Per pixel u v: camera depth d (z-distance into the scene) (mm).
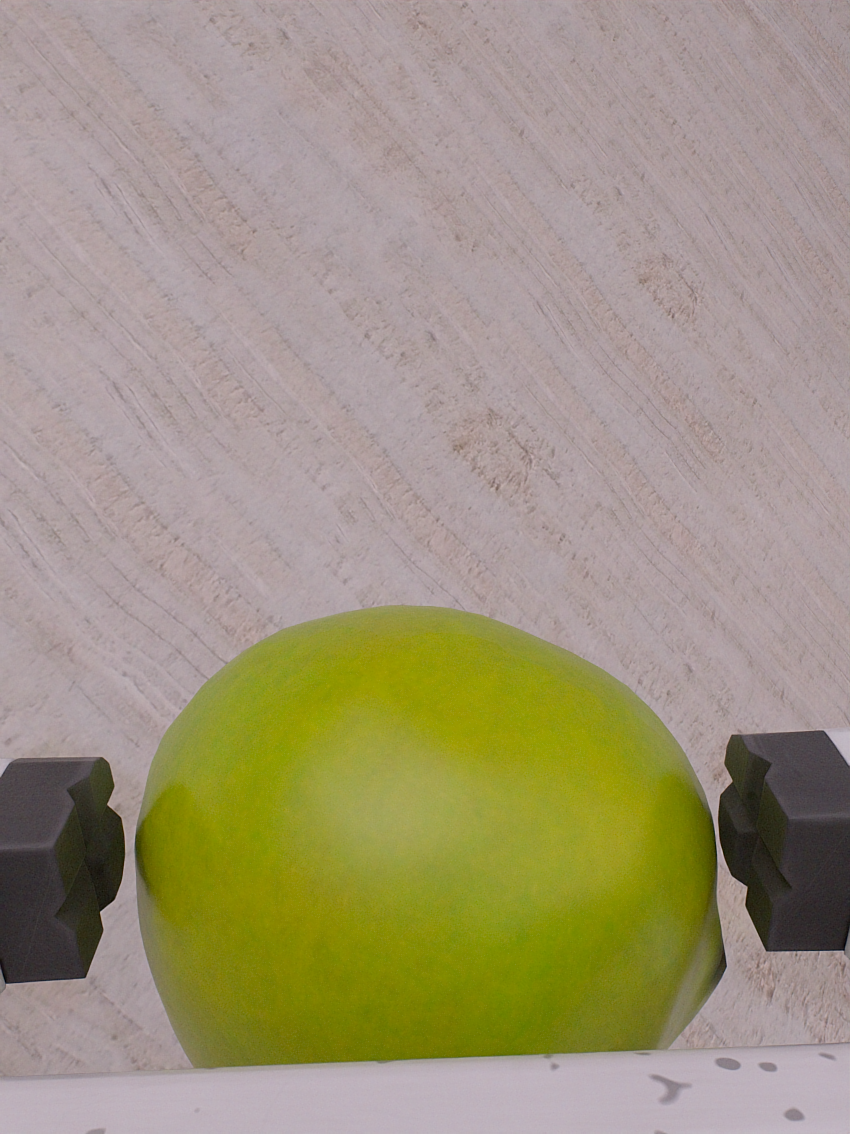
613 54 393
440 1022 85
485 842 88
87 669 230
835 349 427
